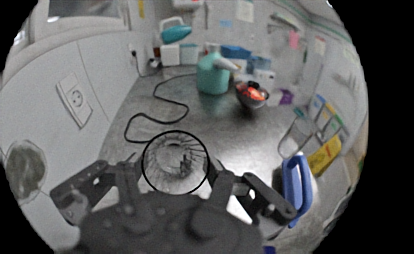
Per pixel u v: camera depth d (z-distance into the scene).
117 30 0.394
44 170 0.079
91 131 0.253
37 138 0.079
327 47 0.594
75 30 0.153
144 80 0.618
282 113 1.637
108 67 0.344
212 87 0.429
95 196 0.052
